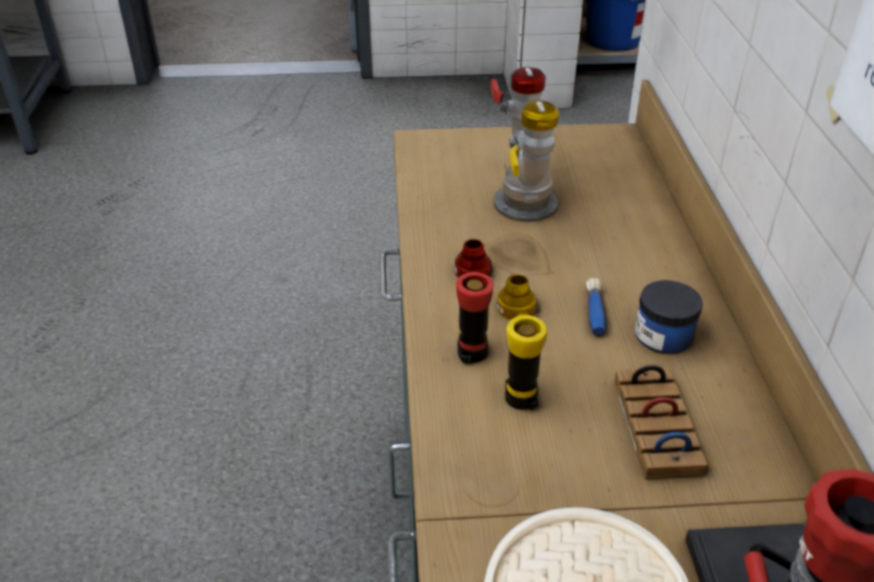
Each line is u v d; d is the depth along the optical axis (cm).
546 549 91.7
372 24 388.0
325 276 288.9
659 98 180.1
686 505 112.7
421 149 182.3
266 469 226.4
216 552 207.2
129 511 216.2
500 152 181.4
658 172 175.4
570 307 143.0
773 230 129.5
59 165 343.0
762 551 92.7
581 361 133.1
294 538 210.2
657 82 181.0
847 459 106.9
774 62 126.9
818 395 113.9
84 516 215.1
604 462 118.0
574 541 92.5
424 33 392.1
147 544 208.9
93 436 235.0
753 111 134.8
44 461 228.4
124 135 361.5
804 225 119.8
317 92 391.8
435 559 106.3
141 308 276.1
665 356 134.0
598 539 92.8
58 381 251.1
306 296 280.8
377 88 394.9
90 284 285.5
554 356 134.0
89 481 223.4
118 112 377.0
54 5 373.5
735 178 142.7
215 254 298.2
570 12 353.7
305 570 203.4
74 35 382.2
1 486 222.1
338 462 228.2
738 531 106.8
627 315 141.4
